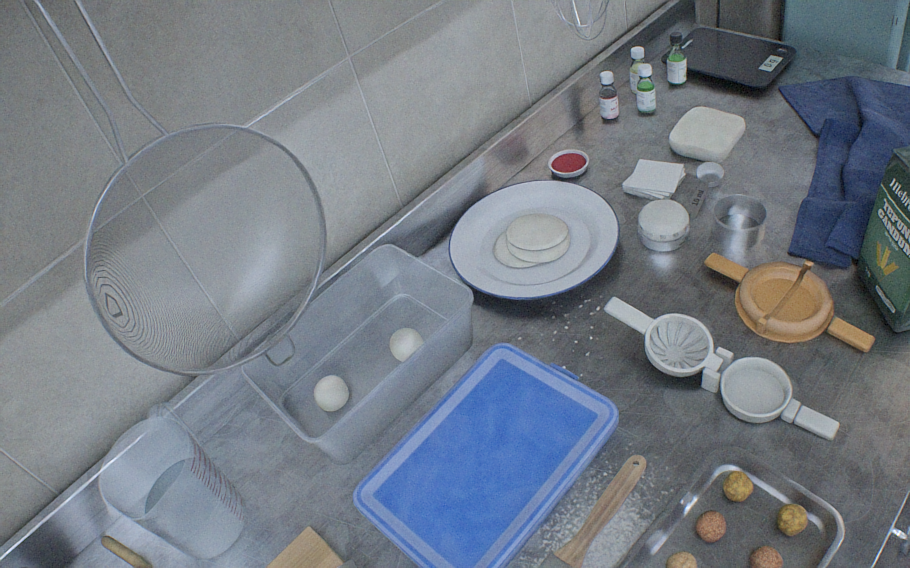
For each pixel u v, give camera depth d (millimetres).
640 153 980
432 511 636
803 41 1128
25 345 604
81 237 608
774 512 549
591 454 634
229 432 788
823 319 665
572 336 763
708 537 537
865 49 1040
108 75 564
